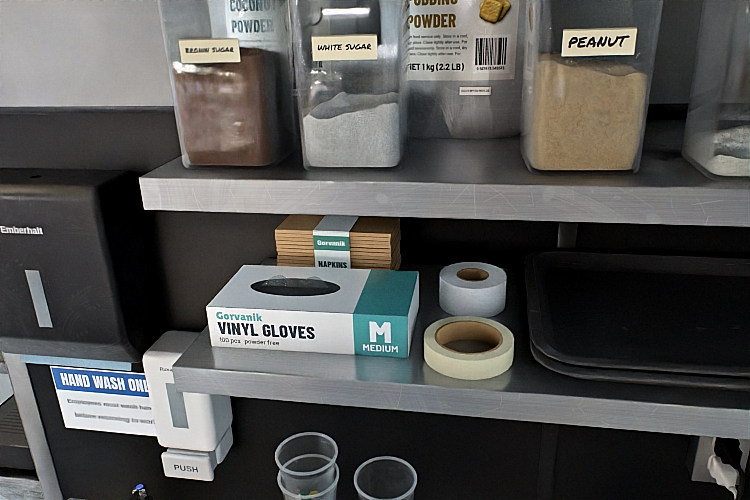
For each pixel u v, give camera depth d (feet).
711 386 2.048
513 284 2.875
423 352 2.349
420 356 2.324
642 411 2.034
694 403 2.006
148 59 3.009
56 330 3.269
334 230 2.768
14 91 3.202
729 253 2.846
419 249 3.115
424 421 3.490
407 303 2.348
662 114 2.682
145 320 3.399
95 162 3.266
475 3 2.275
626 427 2.066
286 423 3.673
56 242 3.064
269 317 2.348
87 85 3.117
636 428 2.061
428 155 2.204
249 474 3.874
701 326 2.352
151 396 3.394
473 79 2.351
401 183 1.899
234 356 2.367
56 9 3.001
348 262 2.799
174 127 3.113
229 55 1.947
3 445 4.428
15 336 3.337
